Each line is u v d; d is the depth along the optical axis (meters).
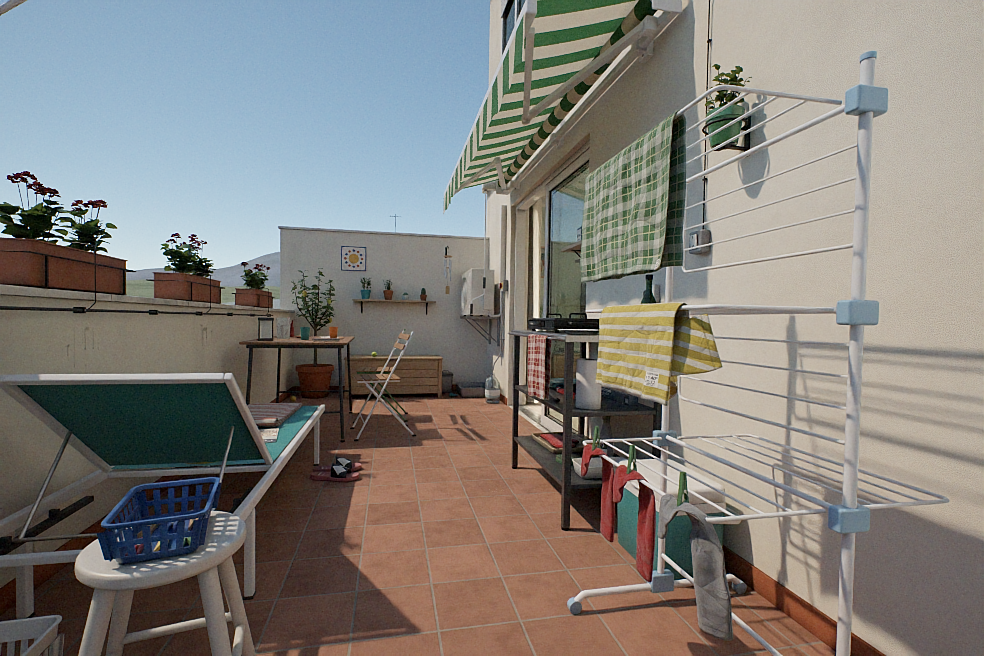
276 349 4.788
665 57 2.170
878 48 1.217
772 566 1.536
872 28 1.233
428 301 5.734
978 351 1.004
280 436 2.301
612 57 2.335
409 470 2.808
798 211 1.451
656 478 1.725
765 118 1.584
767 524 1.558
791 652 1.300
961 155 1.037
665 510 0.941
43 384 1.279
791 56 1.483
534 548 1.870
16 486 1.465
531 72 2.361
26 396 1.334
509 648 1.297
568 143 3.355
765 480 1.094
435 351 5.953
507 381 5.027
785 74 1.505
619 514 1.912
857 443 0.887
